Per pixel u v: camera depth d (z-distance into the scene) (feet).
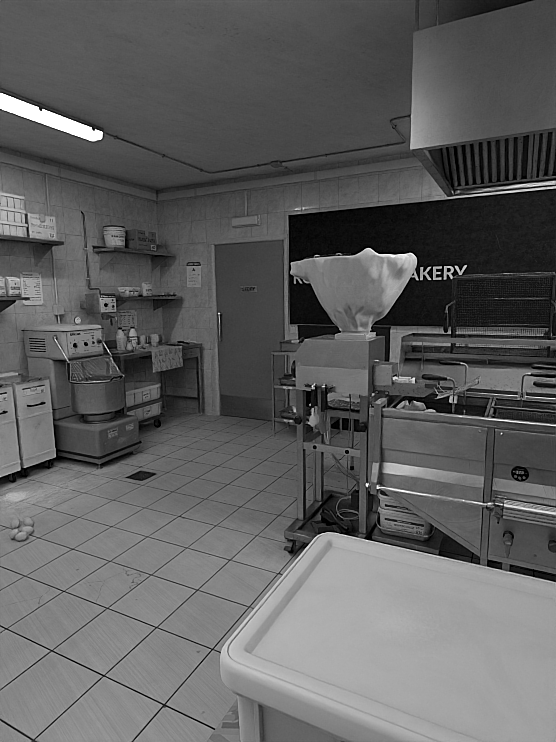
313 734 2.035
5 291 13.640
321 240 16.003
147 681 5.901
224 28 7.602
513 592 2.647
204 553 8.835
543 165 8.667
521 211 13.233
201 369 19.170
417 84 6.484
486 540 7.099
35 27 7.497
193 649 6.427
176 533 9.600
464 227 13.949
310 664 2.151
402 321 15.162
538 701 1.939
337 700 1.918
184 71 9.026
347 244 15.616
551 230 12.975
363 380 8.198
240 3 6.960
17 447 12.273
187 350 17.910
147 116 11.232
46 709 5.520
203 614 7.134
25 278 14.142
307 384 8.619
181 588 7.783
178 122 11.645
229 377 18.604
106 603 7.425
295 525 8.973
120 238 16.303
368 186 15.111
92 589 7.787
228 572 8.212
